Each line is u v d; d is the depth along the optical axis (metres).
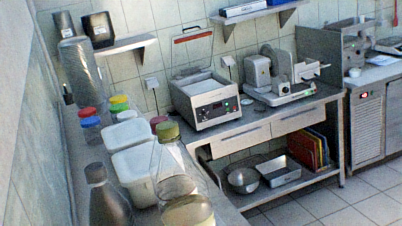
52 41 2.566
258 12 2.723
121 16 2.673
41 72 1.273
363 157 3.129
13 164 0.431
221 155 2.604
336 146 3.003
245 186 2.861
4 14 0.783
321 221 2.823
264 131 2.668
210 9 2.884
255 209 3.082
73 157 1.149
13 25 0.884
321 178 3.009
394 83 2.949
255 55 2.994
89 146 1.201
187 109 2.635
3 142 0.417
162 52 2.858
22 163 0.483
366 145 3.102
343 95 2.805
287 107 2.721
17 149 0.479
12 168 0.420
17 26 0.968
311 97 2.806
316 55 3.029
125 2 2.653
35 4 2.462
